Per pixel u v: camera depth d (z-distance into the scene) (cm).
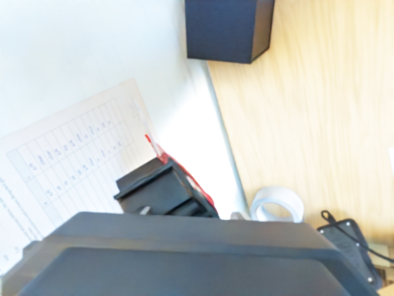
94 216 9.7
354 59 40.8
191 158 50.1
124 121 36.7
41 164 27.0
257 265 7.3
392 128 43.1
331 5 38.9
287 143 53.2
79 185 30.5
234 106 54.7
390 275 48.7
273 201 56.5
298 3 40.6
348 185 51.5
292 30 42.8
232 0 34.8
